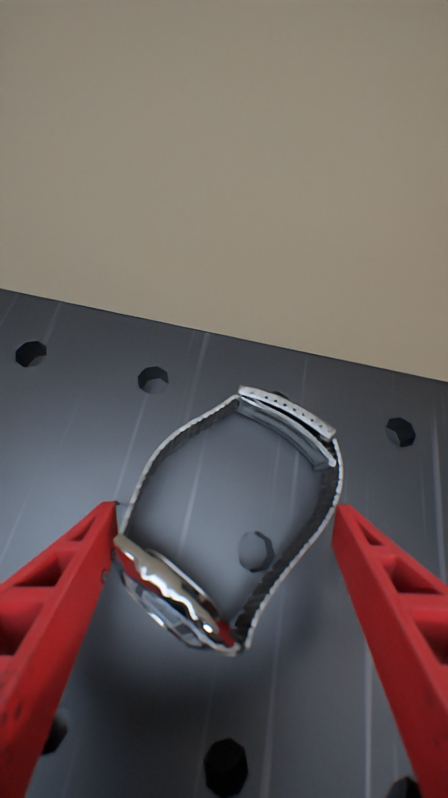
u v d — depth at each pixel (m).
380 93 0.063
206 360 0.141
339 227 0.090
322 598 0.110
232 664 0.101
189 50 0.063
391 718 0.099
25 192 0.099
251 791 0.090
